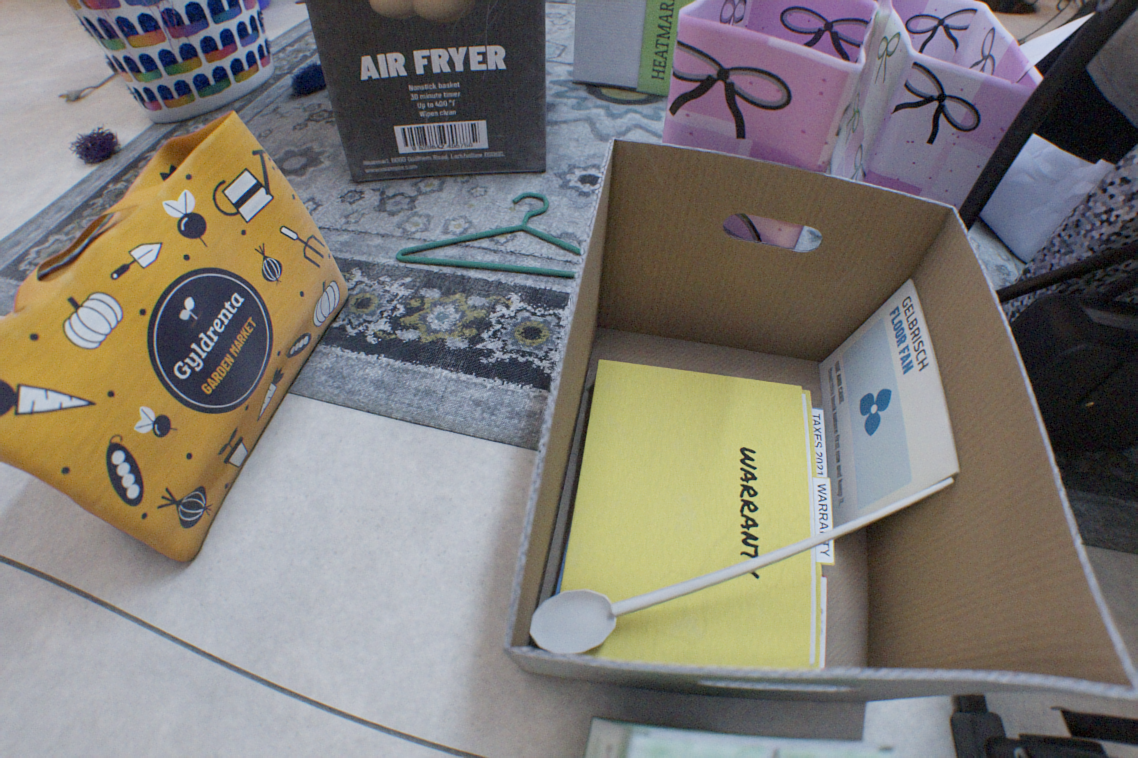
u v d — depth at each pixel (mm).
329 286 601
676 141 457
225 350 454
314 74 1000
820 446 519
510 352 615
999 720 350
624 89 1011
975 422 342
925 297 444
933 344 422
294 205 516
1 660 387
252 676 403
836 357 574
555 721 395
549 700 406
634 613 413
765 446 503
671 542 449
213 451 454
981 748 340
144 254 385
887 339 487
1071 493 507
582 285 347
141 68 871
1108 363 392
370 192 794
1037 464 267
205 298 435
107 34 814
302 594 449
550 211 764
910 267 467
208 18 863
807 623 404
